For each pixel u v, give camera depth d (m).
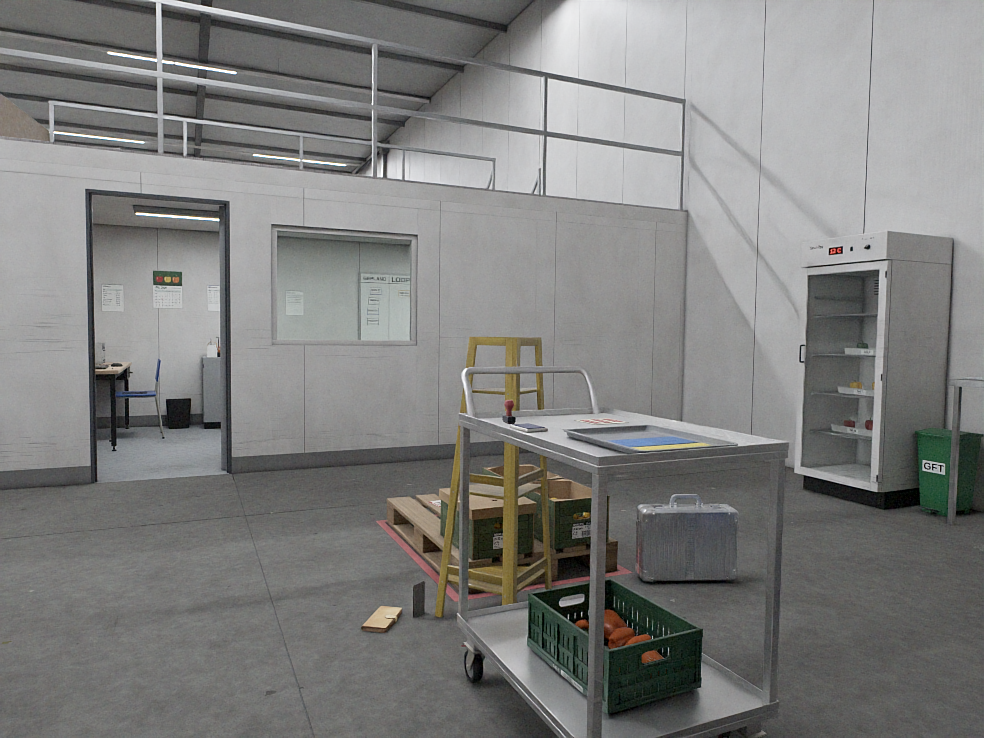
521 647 1.995
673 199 7.147
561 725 1.572
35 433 4.715
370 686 2.145
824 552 3.531
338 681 2.173
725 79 6.442
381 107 5.608
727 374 6.460
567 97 9.099
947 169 4.576
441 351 5.922
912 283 4.393
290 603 2.786
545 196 6.260
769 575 1.670
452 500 2.617
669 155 7.198
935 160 4.648
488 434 1.936
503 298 6.141
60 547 3.454
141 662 2.280
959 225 4.509
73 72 12.988
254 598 2.833
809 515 4.253
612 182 8.163
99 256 7.405
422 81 13.224
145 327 7.628
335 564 3.256
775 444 1.629
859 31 5.160
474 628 2.118
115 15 10.588
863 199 5.145
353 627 2.569
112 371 6.071
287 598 2.837
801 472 4.904
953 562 3.400
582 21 8.737
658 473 5.473
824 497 4.732
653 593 2.943
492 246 6.068
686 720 1.629
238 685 2.141
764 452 1.617
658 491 4.849
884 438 4.365
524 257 6.206
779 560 1.661
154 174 4.929
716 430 1.867
